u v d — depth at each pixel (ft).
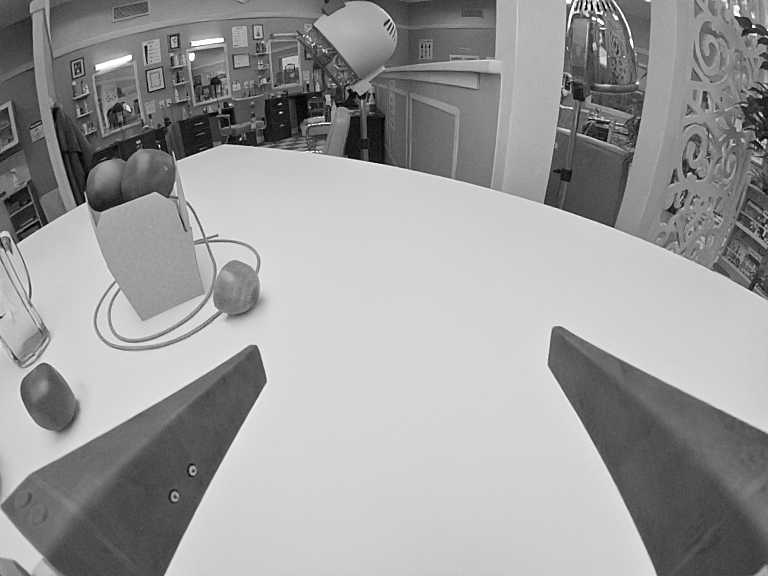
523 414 0.726
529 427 0.694
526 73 1.694
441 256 1.321
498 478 0.597
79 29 6.556
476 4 18.691
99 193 0.775
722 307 0.983
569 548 0.435
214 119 14.965
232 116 14.669
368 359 0.892
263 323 1.009
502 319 1.012
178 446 0.185
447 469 0.626
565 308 1.044
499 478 0.596
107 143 10.671
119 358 0.844
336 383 0.825
